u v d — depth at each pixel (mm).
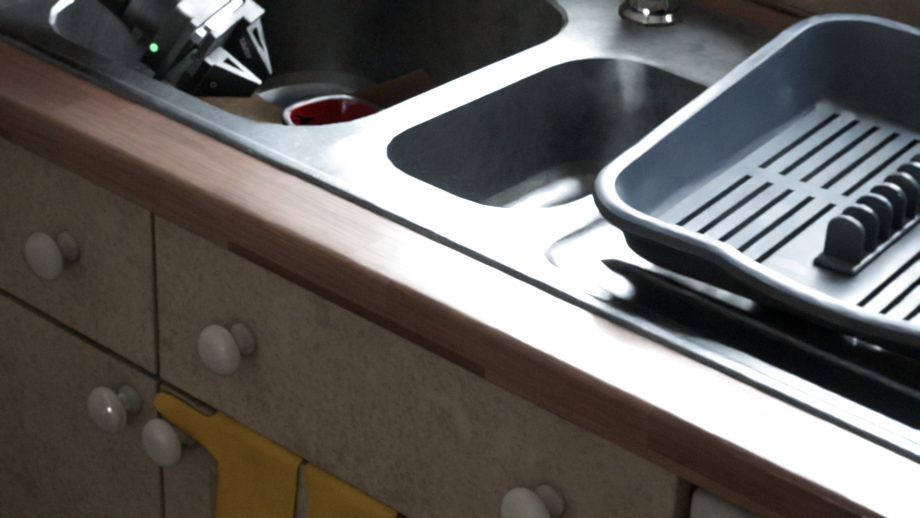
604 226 1601
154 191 1654
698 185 1616
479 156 1795
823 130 1714
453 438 1549
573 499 1486
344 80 2142
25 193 1809
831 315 1424
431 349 1501
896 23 1738
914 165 1587
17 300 1880
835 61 1752
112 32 1967
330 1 2119
